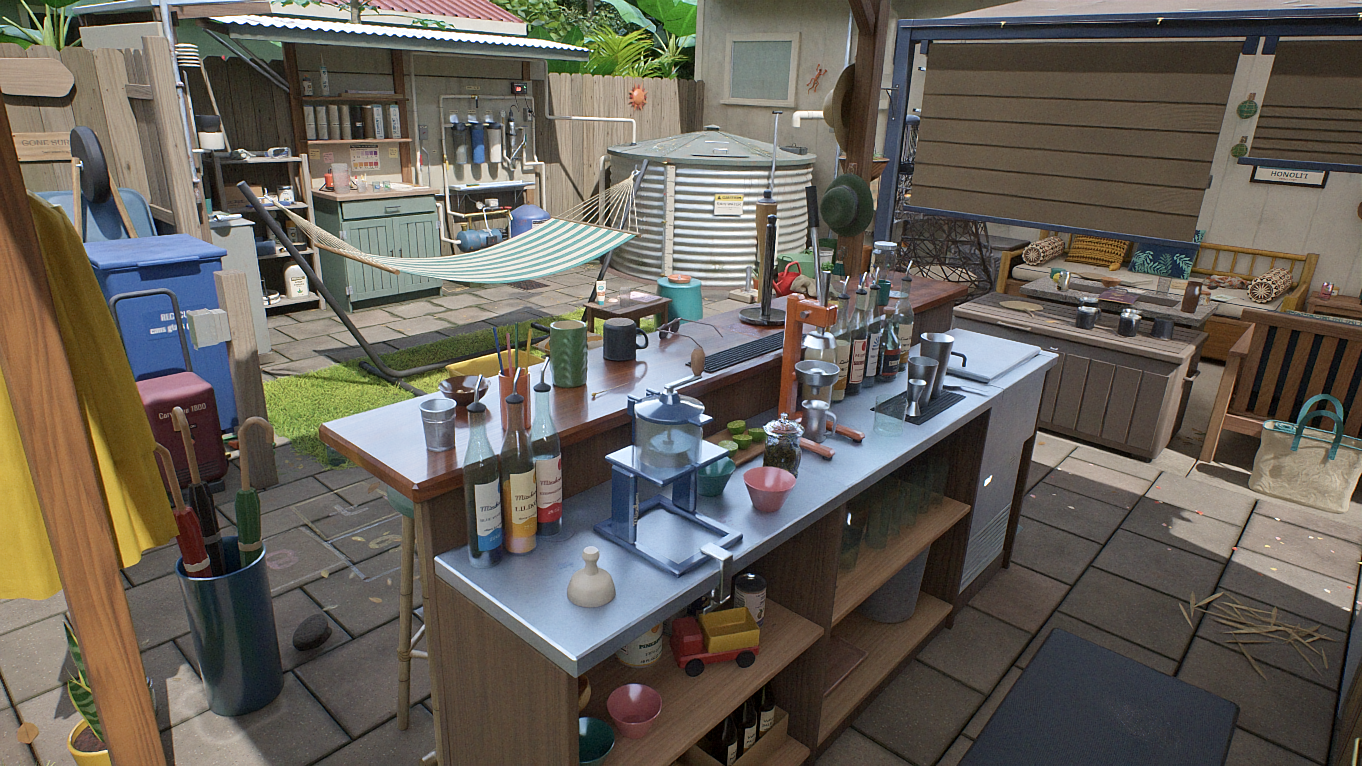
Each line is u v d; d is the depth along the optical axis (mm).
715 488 1689
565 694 1252
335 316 5958
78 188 3977
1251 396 3955
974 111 4258
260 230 5923
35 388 1484
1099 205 3963
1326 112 3302
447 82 6703
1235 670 2559
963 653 2590
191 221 4119
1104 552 3203
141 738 1794
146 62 3866
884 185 4688
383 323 5830
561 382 1806
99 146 3885
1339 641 2718
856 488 1804
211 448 3339
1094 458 4048
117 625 1696
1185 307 4522
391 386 4598
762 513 1646
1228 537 3351
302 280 5975
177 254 3537
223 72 5483
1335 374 3650
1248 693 2460
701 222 7064
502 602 1335
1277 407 3853
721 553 1459
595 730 1544
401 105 6434
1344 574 3115
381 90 6315
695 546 1519
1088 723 2310
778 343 2173
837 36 7836
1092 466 3960
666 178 6985
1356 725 1929
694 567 1444
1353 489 3547
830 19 7844
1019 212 4230
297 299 5987
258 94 5680
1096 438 4145
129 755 1784
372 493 3447
